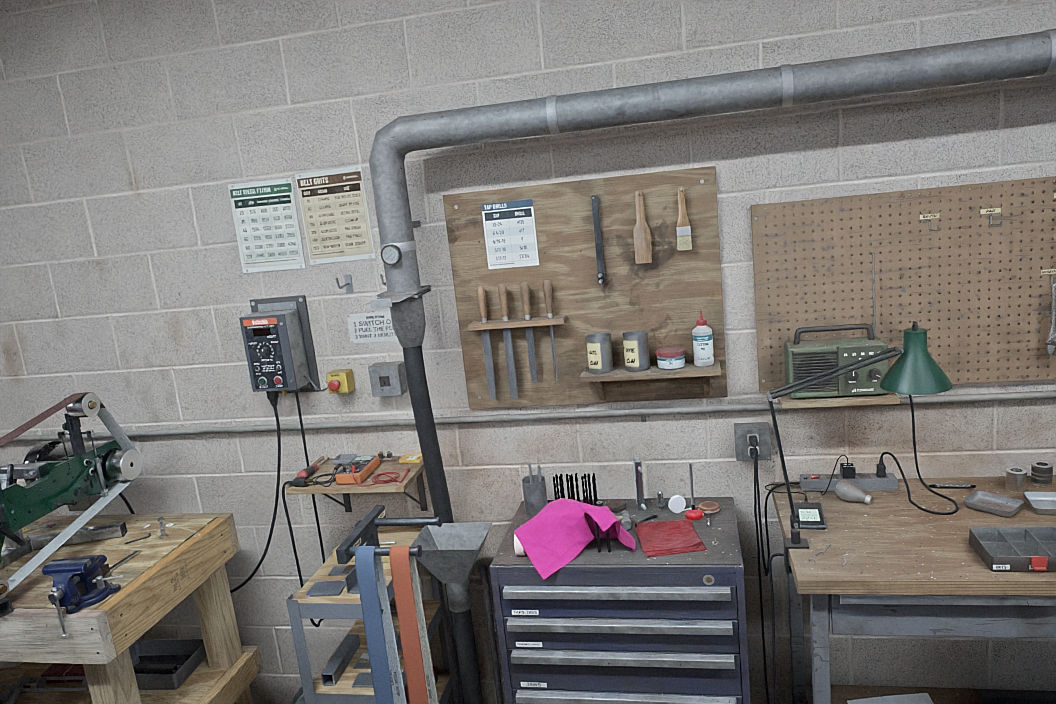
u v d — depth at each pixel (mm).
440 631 2745
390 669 2069
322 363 2635
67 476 2403
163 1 2458
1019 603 1762
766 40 2151
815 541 2014
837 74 1918
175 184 2592
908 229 2164
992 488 2205
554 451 2543
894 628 1859
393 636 2039
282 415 2712
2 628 2088
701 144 2243
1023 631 1801
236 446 2775
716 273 2297
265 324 2506
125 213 2652
